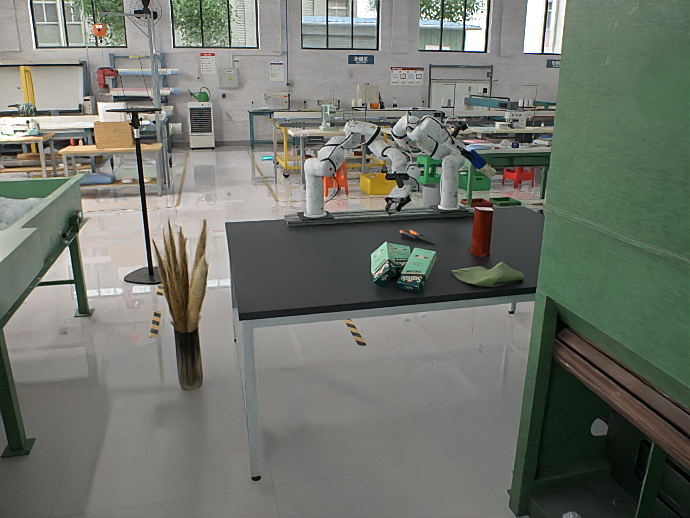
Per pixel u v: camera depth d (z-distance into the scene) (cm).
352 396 271.4
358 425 248.6
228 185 791.1
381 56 1253.9
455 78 1309.5
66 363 299.4
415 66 1278.8
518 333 338.7
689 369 117.9
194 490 208.0
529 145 586.1
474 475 217.0
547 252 167.6
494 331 341.4
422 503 202.5
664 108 119.3
